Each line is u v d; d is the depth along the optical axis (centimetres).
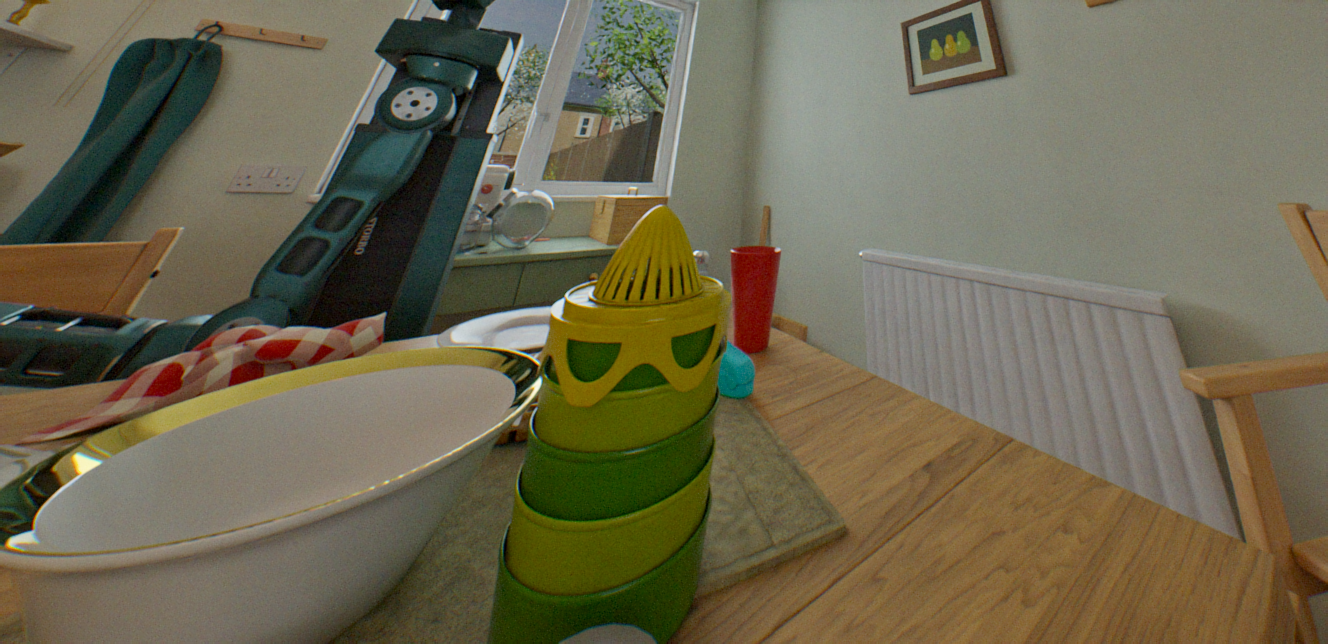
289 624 15.7
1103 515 25.1
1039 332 95.0
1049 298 95.5
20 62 104.9
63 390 36.7
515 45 97.7
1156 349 79.0
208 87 120.7
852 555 22.3
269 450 23.6
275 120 130.3
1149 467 74.9
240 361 36.4
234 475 22.2
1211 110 88.4
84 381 44.6
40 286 56.5
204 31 126.3
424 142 69.9
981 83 134.0
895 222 144.4
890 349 123.4
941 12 153.1
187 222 113.3
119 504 18.4
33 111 103.8
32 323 44.9
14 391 90.3
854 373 44.9
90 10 114.7
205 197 116.7
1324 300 69.6
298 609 15.8
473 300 114.6
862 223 156.0
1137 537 23.4
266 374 37.4
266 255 120.1
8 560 12.7
